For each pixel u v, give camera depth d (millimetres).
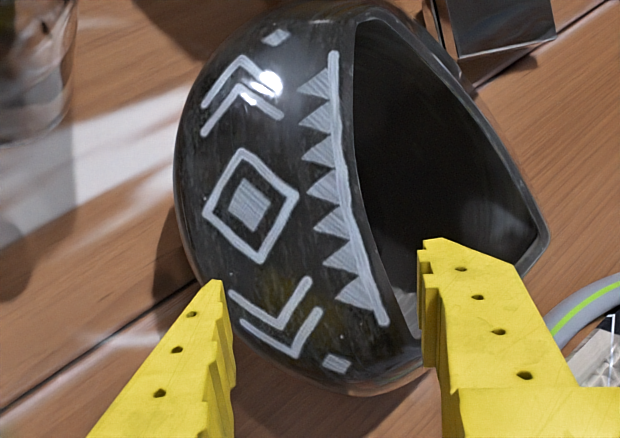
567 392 57
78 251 159
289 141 121
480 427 54
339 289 118
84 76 168
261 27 129
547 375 72
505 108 240
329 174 119
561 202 245
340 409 185
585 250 246
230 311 124
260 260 121
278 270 120
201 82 130
